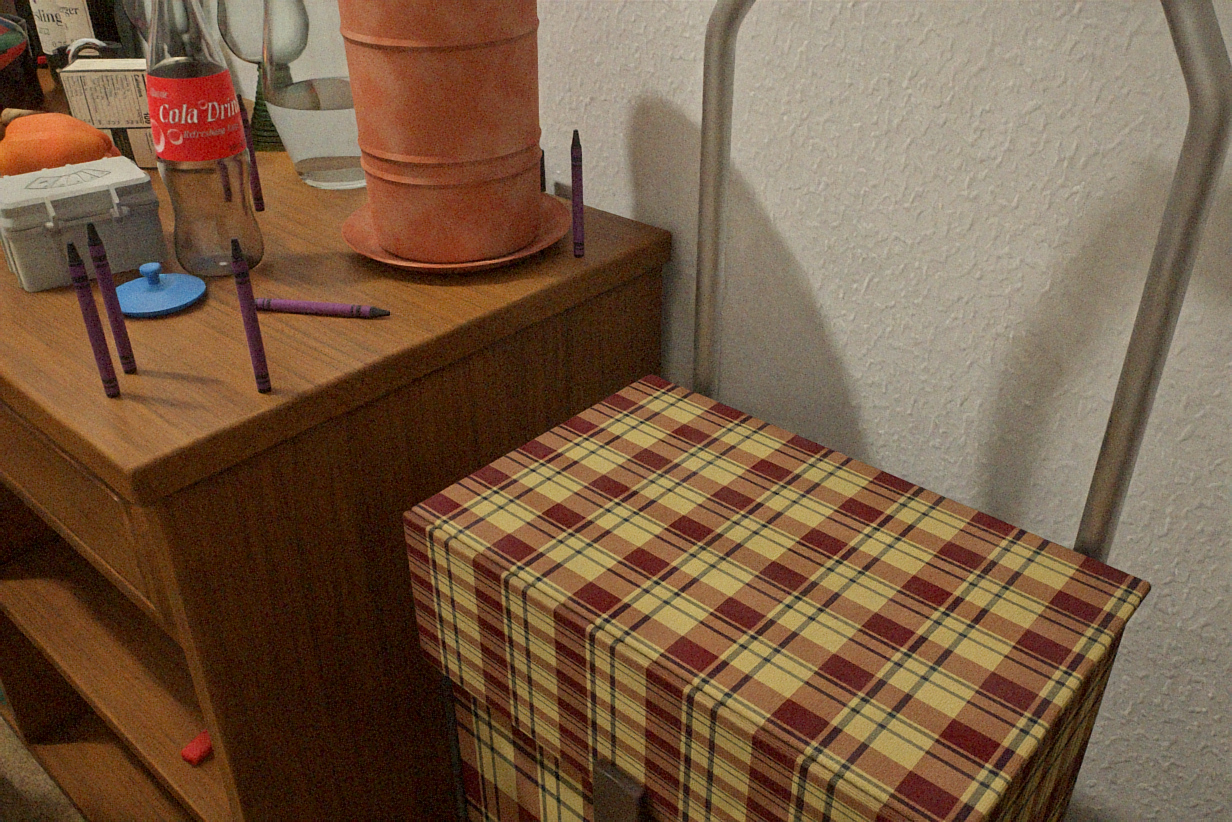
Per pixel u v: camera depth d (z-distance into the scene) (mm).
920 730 455
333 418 631
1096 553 560
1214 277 584
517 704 587
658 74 788
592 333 801
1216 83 439
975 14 615
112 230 741
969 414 722
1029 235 645
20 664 1182
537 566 550
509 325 715
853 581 538
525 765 641
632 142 832
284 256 779
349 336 668
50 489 690
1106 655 540
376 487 689
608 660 508
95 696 964
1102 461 537
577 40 829
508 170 730
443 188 718
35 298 720
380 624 737
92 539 668
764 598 528
